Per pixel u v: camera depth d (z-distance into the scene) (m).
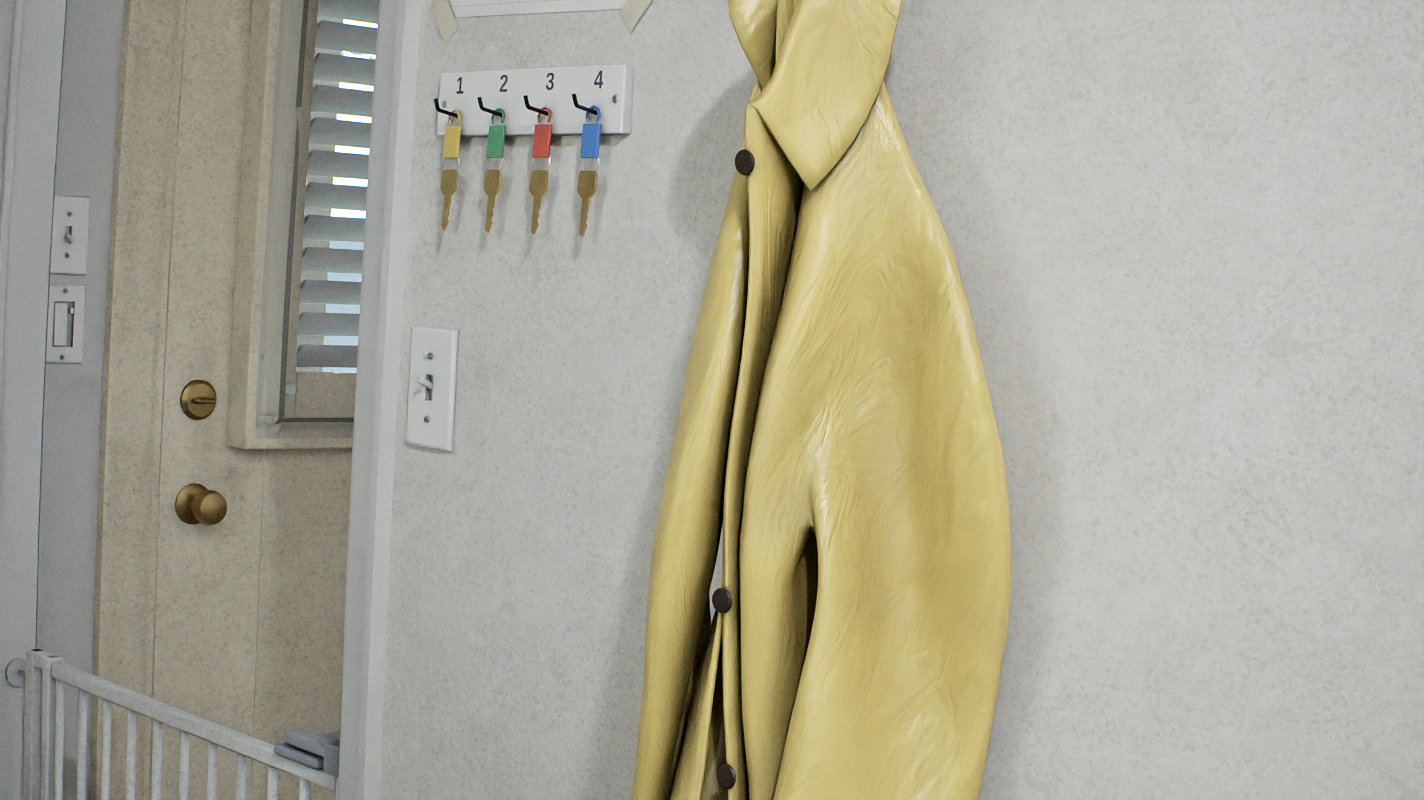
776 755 1.491
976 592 1.448
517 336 1.912
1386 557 1.302
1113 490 1.453
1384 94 1.303
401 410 2.036
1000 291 1.524
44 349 2.821
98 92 2.984
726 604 1.477
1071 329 1.479
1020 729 1.508
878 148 1.475
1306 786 1.340
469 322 1.962
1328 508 1.332
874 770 1.467
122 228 3.012
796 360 1.464
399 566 2.038
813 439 1.480
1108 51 1.456
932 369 1.454
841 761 1.447
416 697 2.019
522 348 1.907
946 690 1.484
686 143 1.757
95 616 3.047
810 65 1.470
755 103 1.456
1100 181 1.462
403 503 2.034
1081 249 1.473
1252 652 1.372
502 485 1.926
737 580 1.489
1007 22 1.519
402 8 2.010
